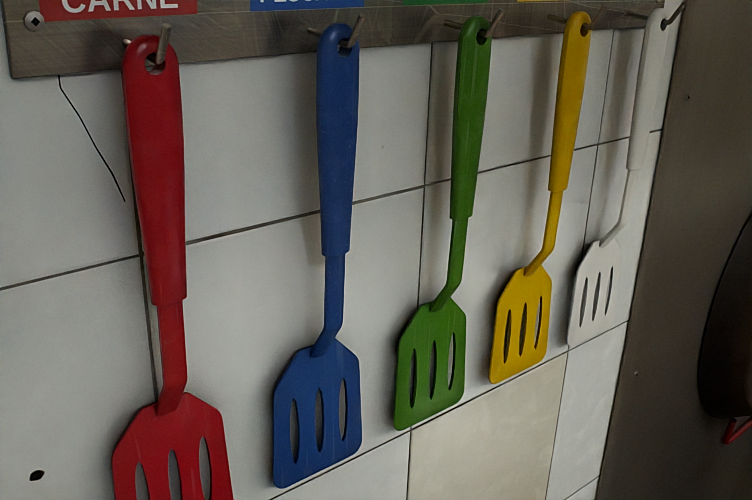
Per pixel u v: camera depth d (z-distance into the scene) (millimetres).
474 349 610
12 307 353
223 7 370
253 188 421
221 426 445
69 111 342
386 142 475
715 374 929
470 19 445
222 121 395
